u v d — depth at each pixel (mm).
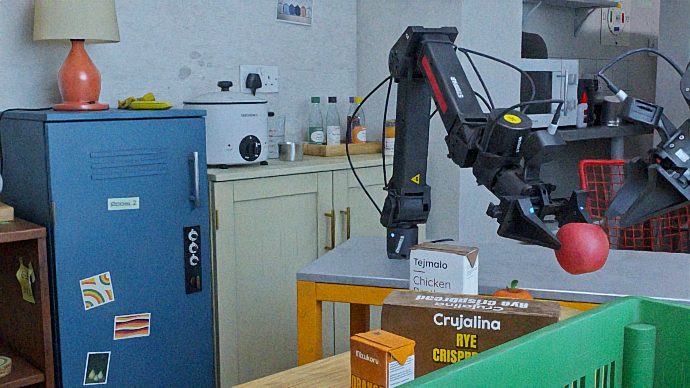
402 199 1382
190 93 2225
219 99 1993
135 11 2088
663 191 913
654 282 1244
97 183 1689
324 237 2144
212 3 2243
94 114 1665
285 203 2049
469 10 2291
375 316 2319
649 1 3924
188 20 2197
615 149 3098
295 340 2119
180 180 1825
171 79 2180
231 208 1929
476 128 1120
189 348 1887
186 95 2217
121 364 1770
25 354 1747
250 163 2056
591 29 3595
